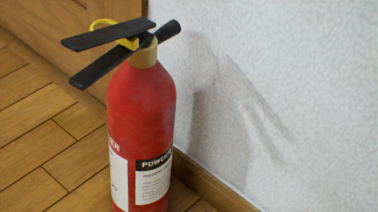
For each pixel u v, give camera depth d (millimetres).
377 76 484
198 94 695
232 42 598
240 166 711
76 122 912
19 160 842
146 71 573
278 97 591
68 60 952
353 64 496
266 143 647
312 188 629
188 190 821
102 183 820
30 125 899
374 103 502
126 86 580
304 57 534
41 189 803
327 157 584
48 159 847
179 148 797
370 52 476
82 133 894
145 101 581
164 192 724
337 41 496
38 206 781
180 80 708
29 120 908
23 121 905
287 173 648
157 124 605
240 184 733
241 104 643
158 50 709
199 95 695
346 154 561
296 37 528
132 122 596
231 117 670
